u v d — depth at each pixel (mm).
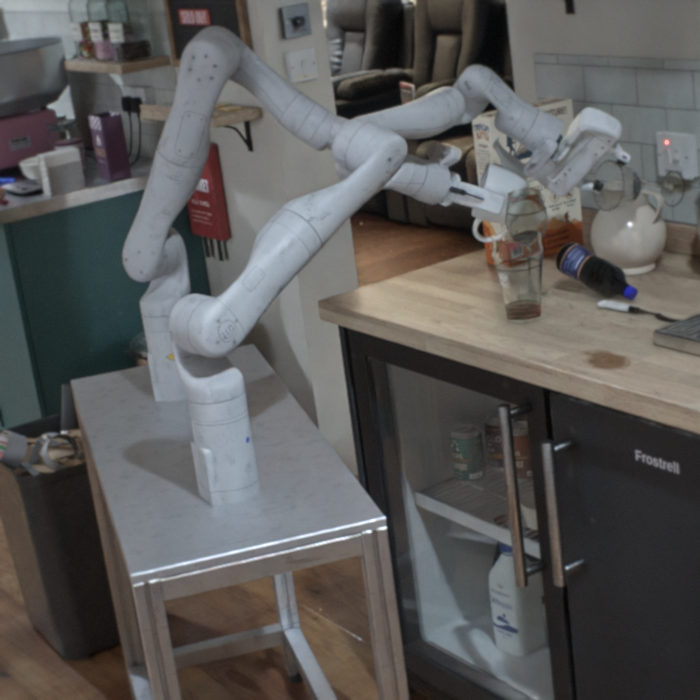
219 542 2306
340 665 3502
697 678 2455
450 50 7890
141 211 2828
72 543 3579
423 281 3066
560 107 3072
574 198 3137
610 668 2639
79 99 5173
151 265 2855
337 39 8714
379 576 2349
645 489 2432
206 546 2298
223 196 4524
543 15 3182
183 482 2554
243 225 4491
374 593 2347
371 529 2316
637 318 2665
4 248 4393
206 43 2619
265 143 4257
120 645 3729
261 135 4263
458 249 6947
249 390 2962
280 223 2430
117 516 2451
